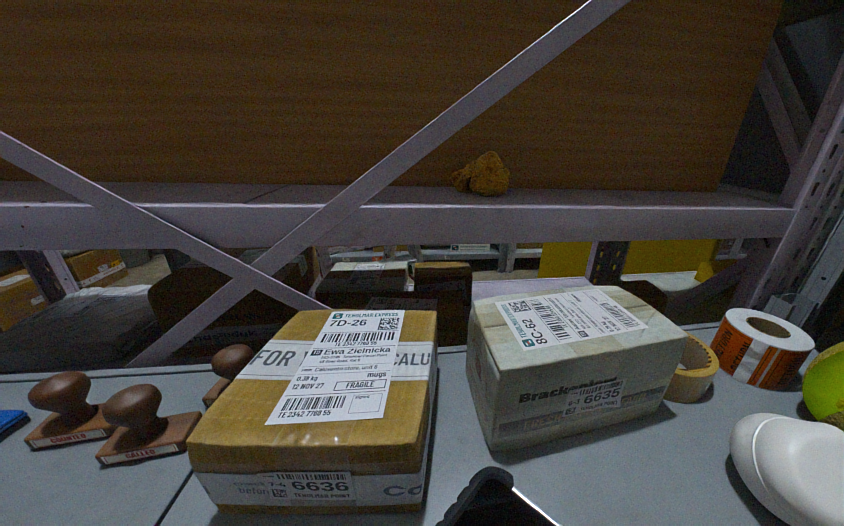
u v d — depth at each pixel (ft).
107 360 1.794
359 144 1.320
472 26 1.218
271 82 1.169
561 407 0.811
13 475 0.681
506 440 0.811
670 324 0.903
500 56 1.281
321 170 1.334
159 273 6.543
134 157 1.181
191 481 0.714
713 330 1.453
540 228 1.190
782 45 1.831
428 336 0.899
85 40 1.011
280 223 1.000
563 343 0.792
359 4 1.121
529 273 7.604
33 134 1.086
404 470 0.613
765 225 1.412
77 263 5.354
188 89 1.127
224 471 0.586
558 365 0.739
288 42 1.128
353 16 1.133
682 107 1.525
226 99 1.163
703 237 1.367
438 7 1.171
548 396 0.779
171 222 0.936
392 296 1.874
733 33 1.420
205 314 1.068
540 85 1.358
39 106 1.057
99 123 1.114
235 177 1.280
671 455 0.848
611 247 3.191
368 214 1.043
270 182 1.314
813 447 0.646
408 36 1.192
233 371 0.862
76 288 2.445
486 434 0.844
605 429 0.923
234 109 1.182
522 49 1.286
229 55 1.110
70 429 0.758
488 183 1.242
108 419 0.680
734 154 2.155
